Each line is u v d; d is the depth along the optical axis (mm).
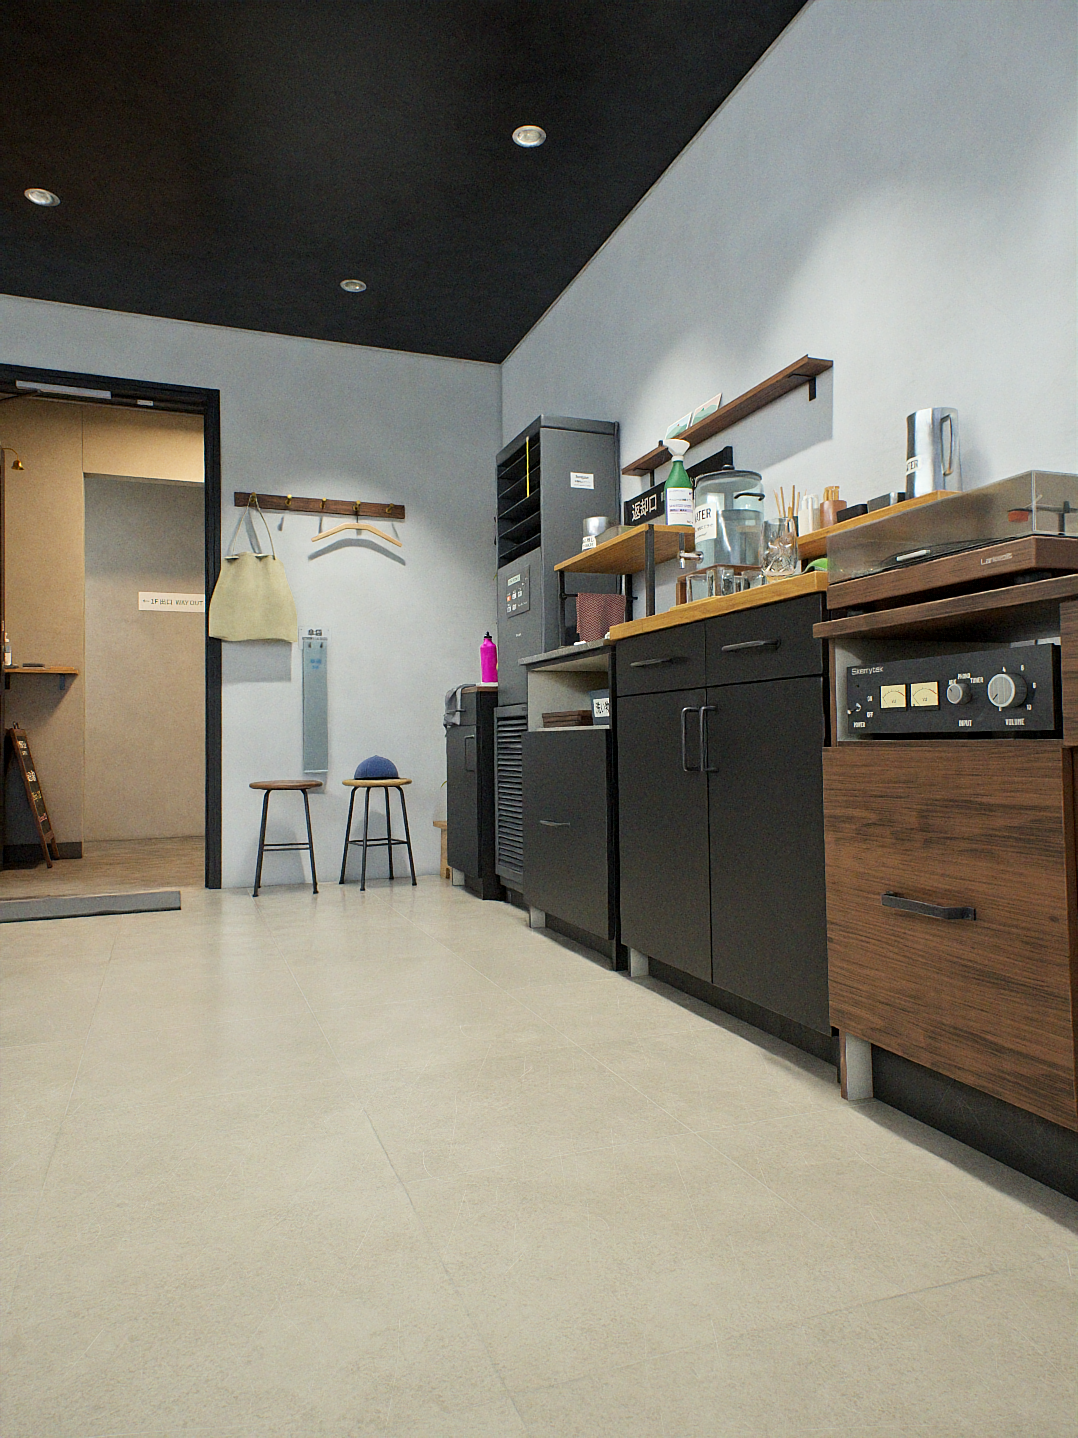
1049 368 1750
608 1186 1325
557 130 2879
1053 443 1741
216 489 4142
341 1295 1078
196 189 3167
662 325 3110
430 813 4423
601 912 2572
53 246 3525
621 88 2703
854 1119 1549
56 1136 1531
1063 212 1729
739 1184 1328
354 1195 1310
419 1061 1845
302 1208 1277
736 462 2700
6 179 3120
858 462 2224
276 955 2786
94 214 3315
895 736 1595
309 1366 960
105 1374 958
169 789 6412
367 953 2792
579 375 3740
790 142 2478
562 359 3902
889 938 1500
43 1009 2265
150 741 6382
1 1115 1624
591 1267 1126
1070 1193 1291
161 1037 2028
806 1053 1869
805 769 1761
